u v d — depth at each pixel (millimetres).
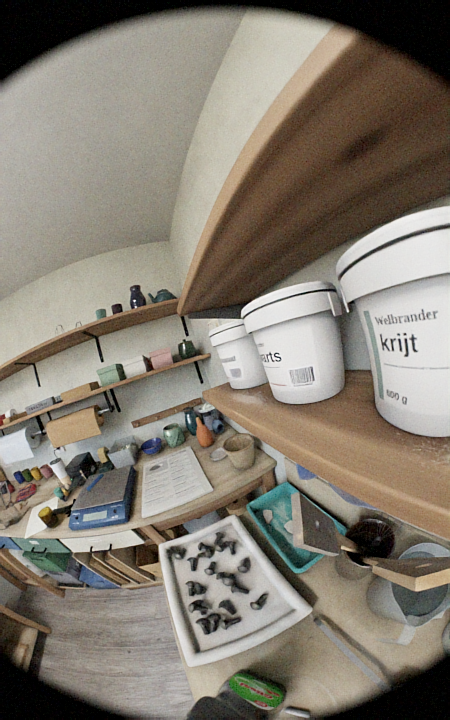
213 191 358
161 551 288
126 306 953
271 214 102
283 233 135
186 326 1111
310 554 226
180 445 923
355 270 71
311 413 150
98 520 333
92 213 478
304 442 112
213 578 206
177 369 1097
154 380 1038
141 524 378
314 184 63
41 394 702
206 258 161
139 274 973
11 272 392
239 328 280
